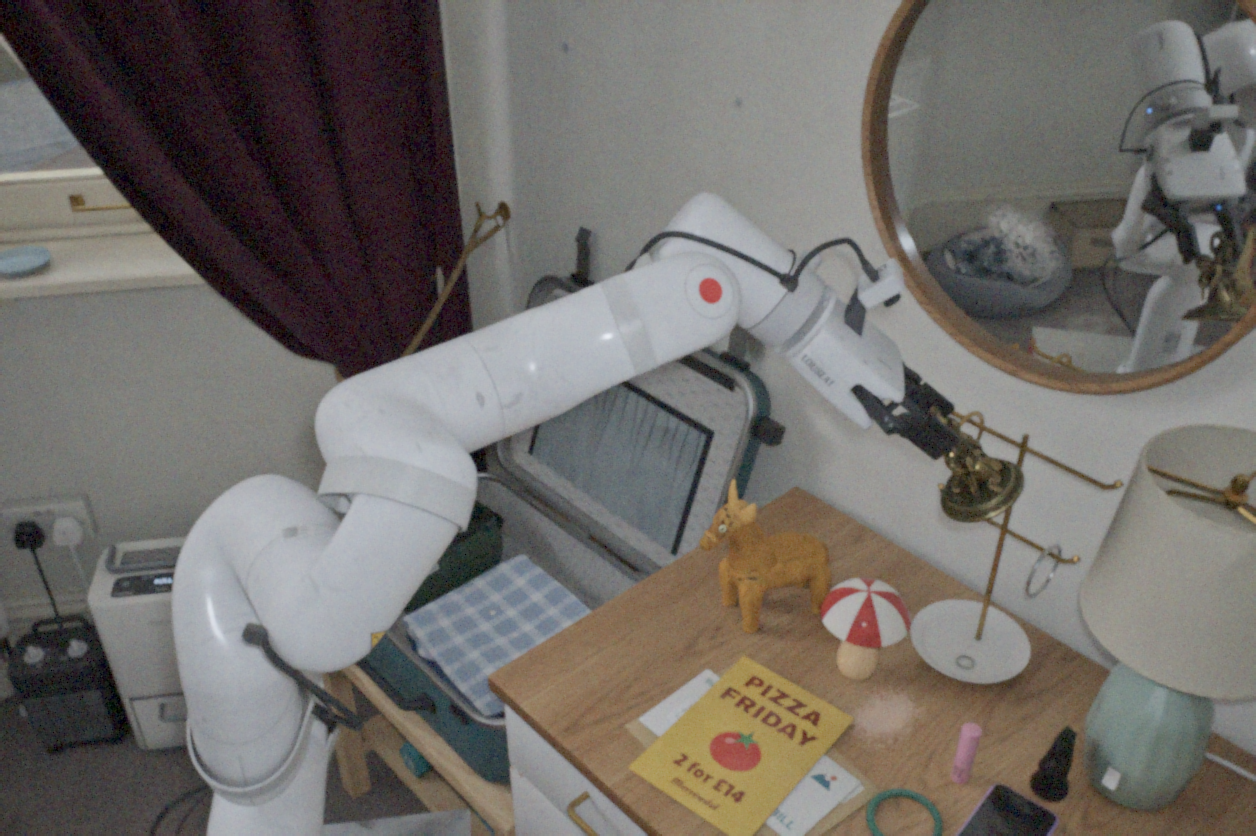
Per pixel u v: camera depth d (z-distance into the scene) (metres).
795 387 1.592
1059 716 1.277
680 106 1.550
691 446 1.678
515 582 1.824
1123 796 1.162
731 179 1.531
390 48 1.733
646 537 1.755
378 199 1.699
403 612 1.838
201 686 0.859
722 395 1.633
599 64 1.640
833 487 1.611
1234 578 0.948
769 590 1.446
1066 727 1.162
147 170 1.484
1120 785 1.156
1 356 1.934
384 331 1.807
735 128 1.490
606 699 1.297
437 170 1.768
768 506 1.586
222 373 2.021
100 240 1.882
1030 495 1.359
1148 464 1.070
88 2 1.416
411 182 1.763
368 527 0.772
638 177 1.670
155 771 2.134
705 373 1.650
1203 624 0.977
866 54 1.296
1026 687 1.312
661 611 1.414
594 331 0.853
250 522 0.846
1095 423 1.256
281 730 0.908
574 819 1.241
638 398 1.743
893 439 1.491
